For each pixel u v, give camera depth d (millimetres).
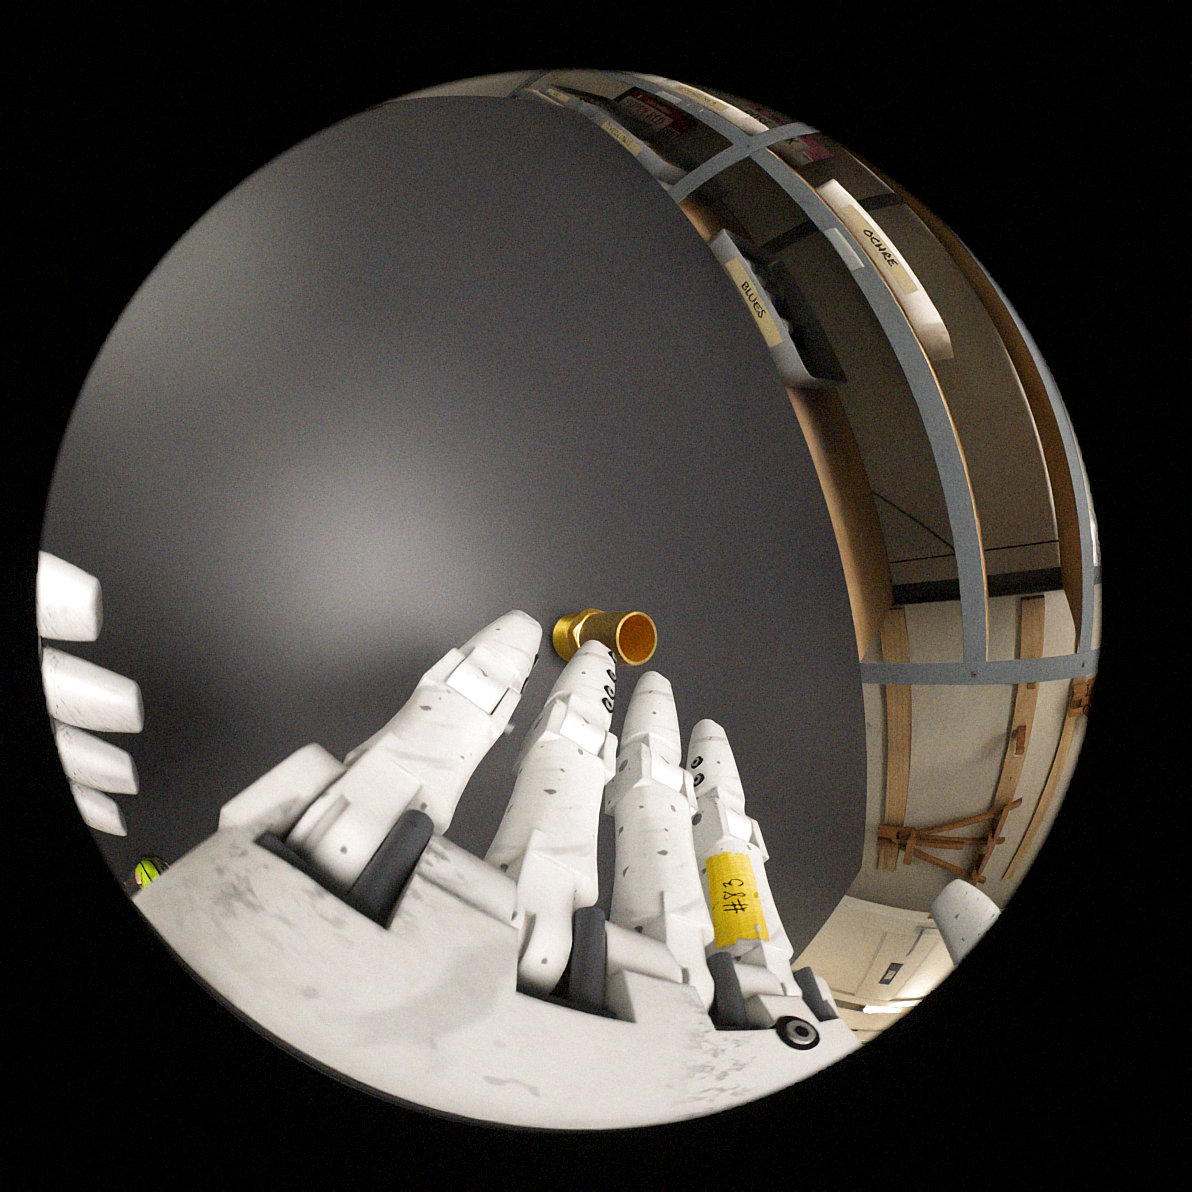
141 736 106
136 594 112
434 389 195
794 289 548
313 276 155
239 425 142
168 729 116
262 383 147
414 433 189
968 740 619
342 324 167
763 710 318
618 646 173
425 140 181
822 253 520
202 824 117
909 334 287
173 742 117
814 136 223
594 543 240
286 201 128
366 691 171
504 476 213
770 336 471
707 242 482
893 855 842
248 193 96
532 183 239
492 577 207
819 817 382
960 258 181
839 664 406
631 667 247
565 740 64
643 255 297
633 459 261
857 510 620
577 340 246
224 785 129
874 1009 1961
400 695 179
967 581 345
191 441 128
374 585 176
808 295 610
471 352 207
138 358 94
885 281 291
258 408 147
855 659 435
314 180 135
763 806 317
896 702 783
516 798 52
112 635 101
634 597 252
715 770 86
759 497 335
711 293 346
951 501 335
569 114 293
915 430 568
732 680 297
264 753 142
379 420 180
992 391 367
